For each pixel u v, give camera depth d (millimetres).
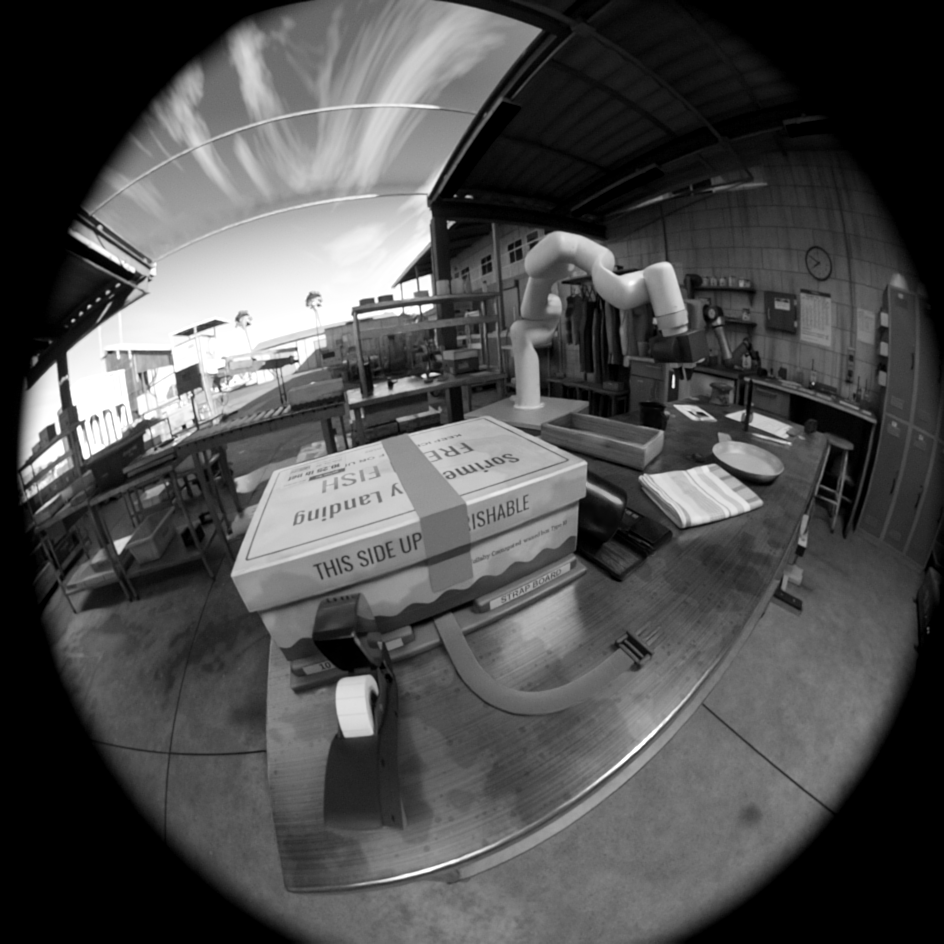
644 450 640
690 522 448
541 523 366
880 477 957
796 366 1827
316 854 108
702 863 304
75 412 783
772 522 414
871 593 755
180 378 1623
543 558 385
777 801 336
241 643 1228
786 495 474
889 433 840
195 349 7660
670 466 668
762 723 641
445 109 1401
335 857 111
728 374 2090
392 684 259
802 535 990
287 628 256
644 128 1522
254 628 1341
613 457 708
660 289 547
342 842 125
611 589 374
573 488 365
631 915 239
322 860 104
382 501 320
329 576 259
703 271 2470
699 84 805
